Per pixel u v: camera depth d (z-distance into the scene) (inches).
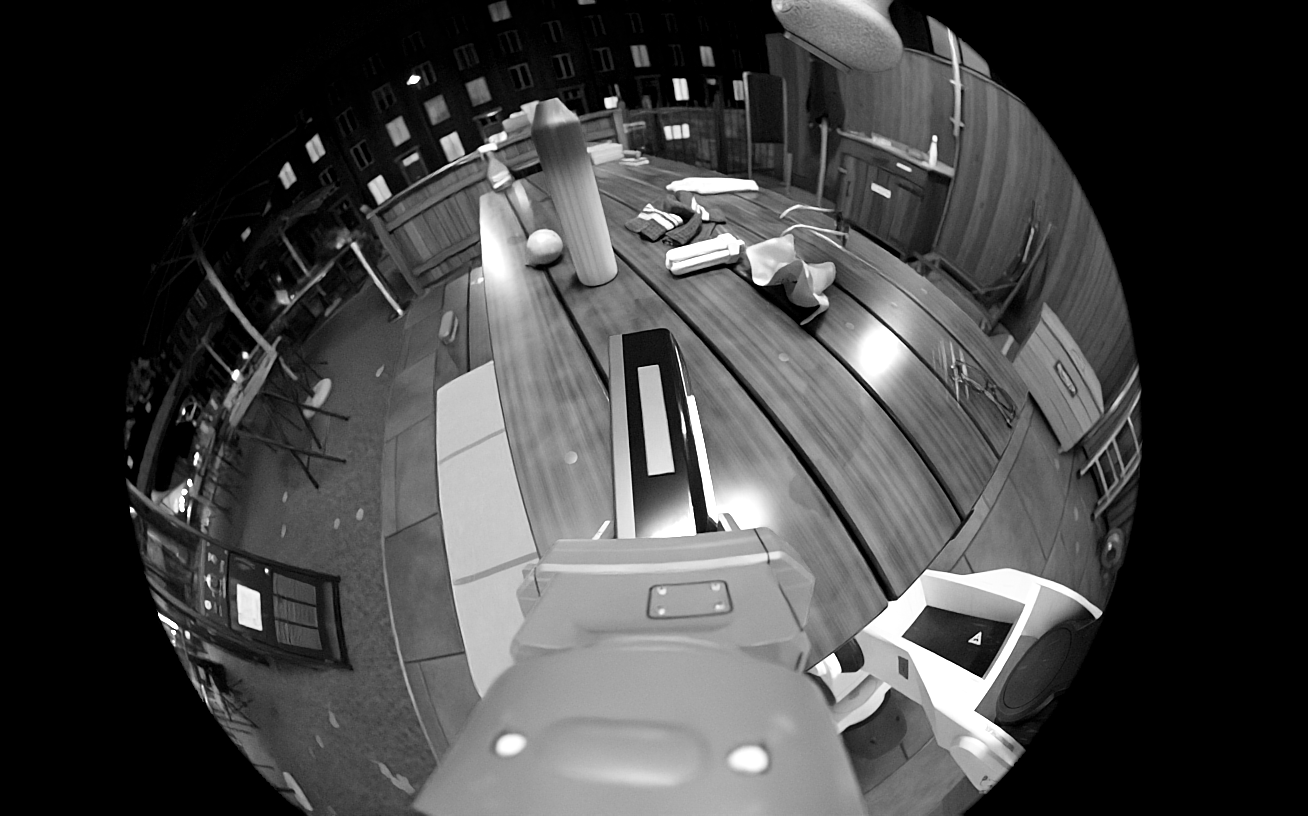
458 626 19.76
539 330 16.95
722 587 3.47
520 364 15.69
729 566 3.91
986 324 42.16
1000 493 27.80
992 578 5.18
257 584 19.83
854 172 56.84
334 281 147.17
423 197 69.61
